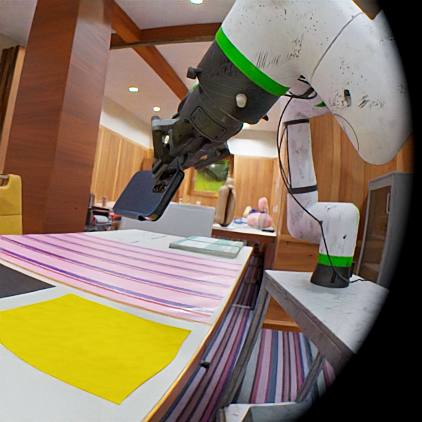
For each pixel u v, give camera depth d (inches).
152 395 9.24
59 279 24.98
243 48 9.98
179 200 280.58
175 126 14.75
